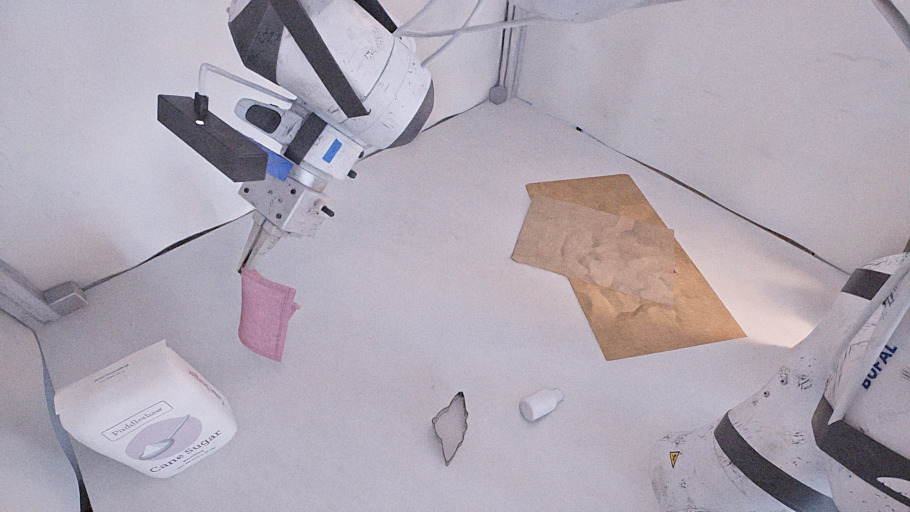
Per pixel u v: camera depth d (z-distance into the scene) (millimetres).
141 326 692
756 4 724
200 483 545
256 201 460
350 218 874
